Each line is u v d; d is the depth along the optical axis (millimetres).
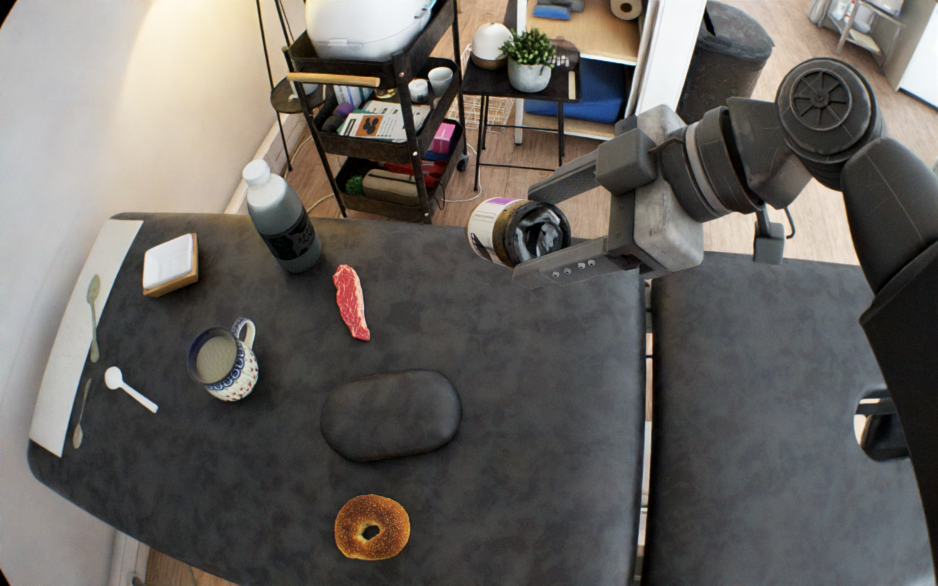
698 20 1244
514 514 641
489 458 680
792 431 656
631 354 759
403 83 1108
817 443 639
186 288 818
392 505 624
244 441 686
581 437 691
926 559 491
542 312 783
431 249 844
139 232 889
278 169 1881
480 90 1408
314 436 693
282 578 596
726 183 265
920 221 163
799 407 672
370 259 835
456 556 615
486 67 1446
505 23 2194
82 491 628
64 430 672
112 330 776
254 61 1585
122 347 760
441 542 624
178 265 816
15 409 731
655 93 1536
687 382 727
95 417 692
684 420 701
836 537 560
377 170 1585
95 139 930
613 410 712
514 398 720
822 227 1760
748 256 831
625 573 609
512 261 408
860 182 192
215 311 793
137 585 1056
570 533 627
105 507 622
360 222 891
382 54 1098
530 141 1955
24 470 737
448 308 789
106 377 717
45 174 779
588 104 1741
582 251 349
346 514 617
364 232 867
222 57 1388
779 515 598
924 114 2261
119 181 1066
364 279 816
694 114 1637
